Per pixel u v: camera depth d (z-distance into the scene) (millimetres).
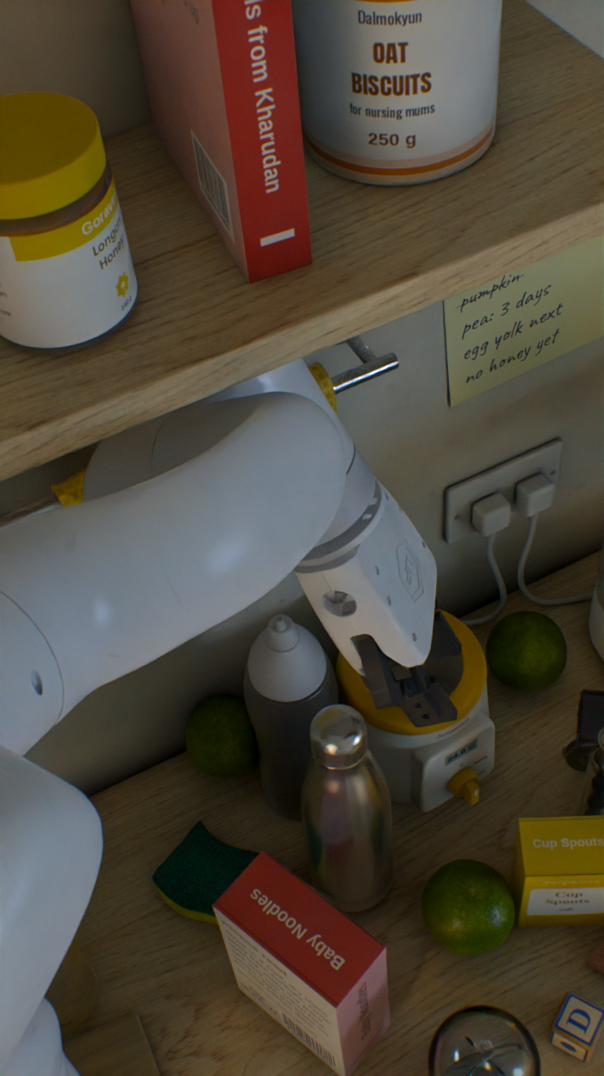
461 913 970
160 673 1080
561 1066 958
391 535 778
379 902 1051
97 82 678
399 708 1012
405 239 623
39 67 656
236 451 564
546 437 1113
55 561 524
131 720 1108
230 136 546
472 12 590
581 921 1019
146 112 704
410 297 611
